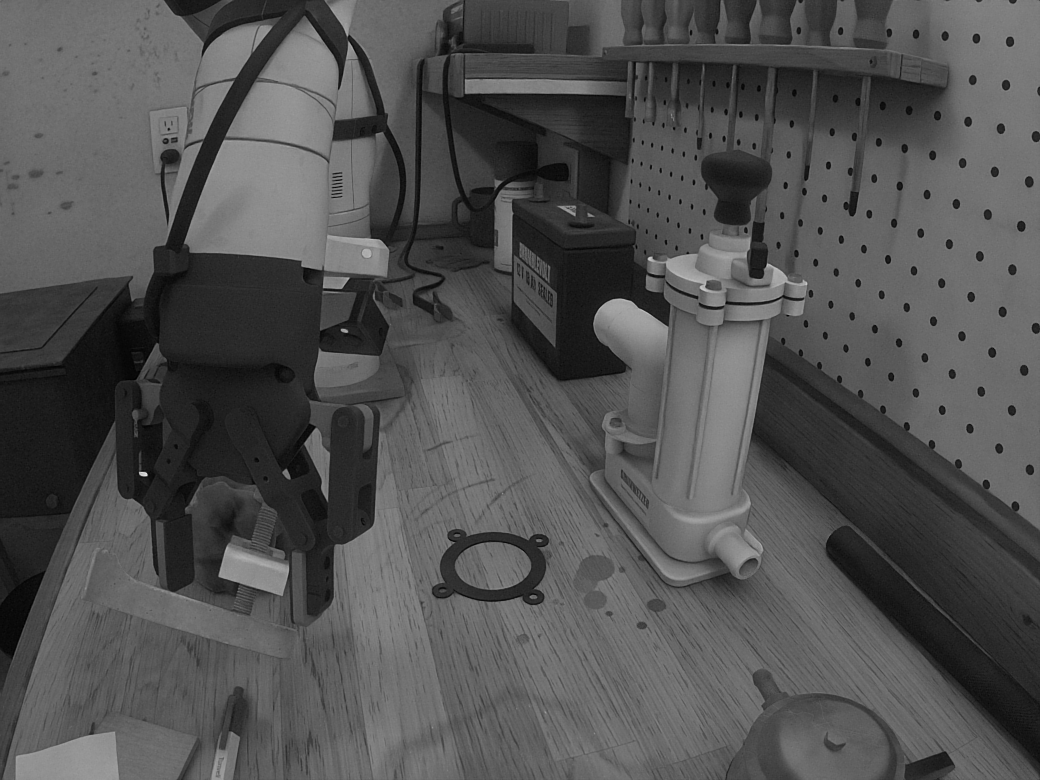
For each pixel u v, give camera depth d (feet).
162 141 3.391
